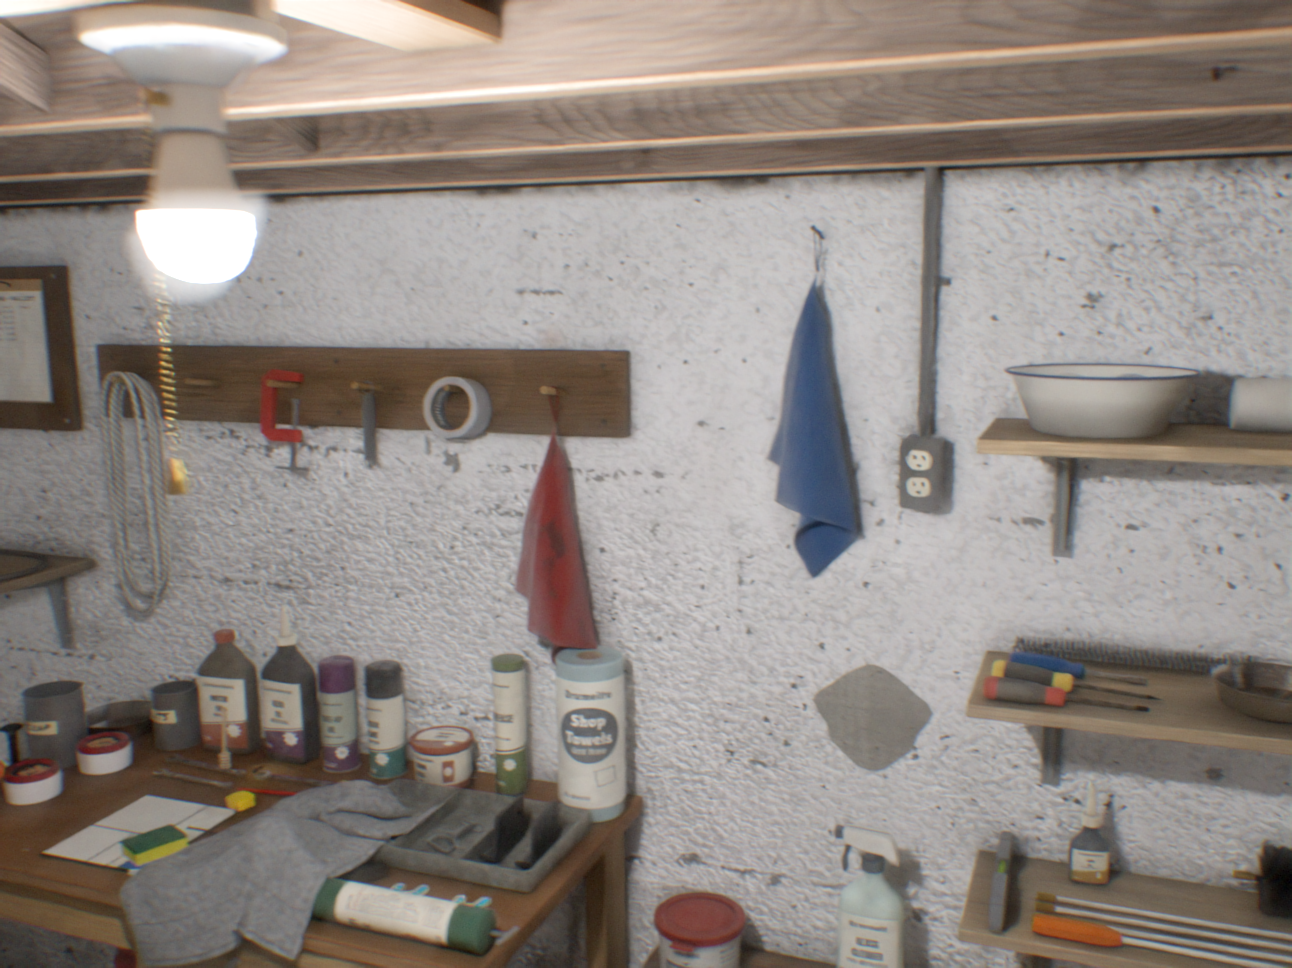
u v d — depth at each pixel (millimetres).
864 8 850
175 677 2414
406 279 2068
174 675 2415
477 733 2173
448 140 1430
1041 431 1571
